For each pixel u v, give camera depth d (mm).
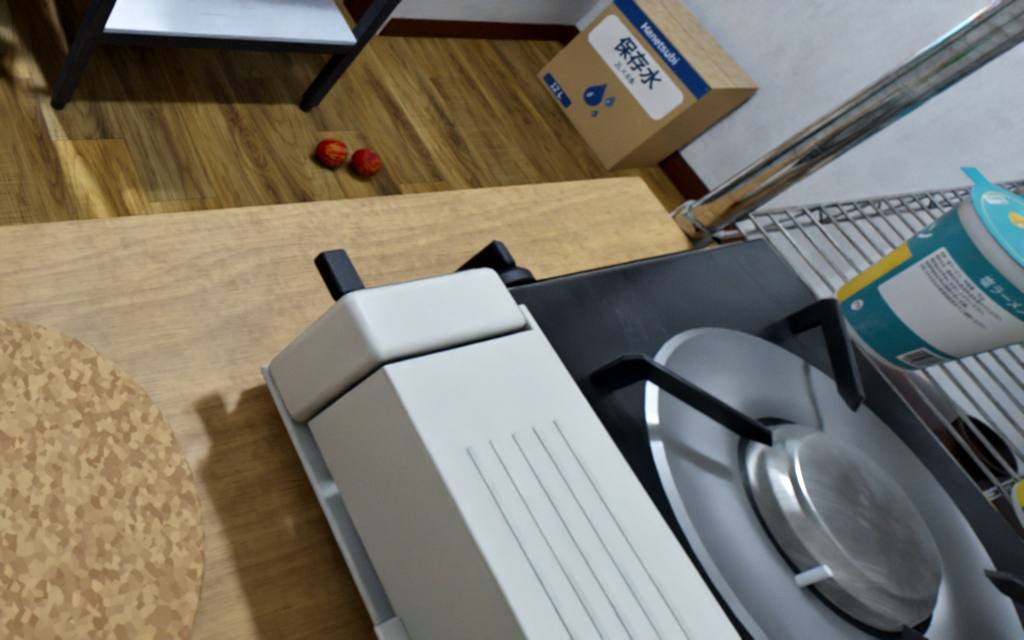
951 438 871
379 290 343
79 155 1595
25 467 329
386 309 338
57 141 1599
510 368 340
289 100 1902
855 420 426
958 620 365
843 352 420
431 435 307
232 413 385
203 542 334
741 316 450
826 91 1911
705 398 365
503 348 345
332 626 340
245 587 338
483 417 320
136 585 315
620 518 311
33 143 1576
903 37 1787
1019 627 374
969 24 459
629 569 299
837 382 414
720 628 297
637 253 557
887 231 1821
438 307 348
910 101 484
